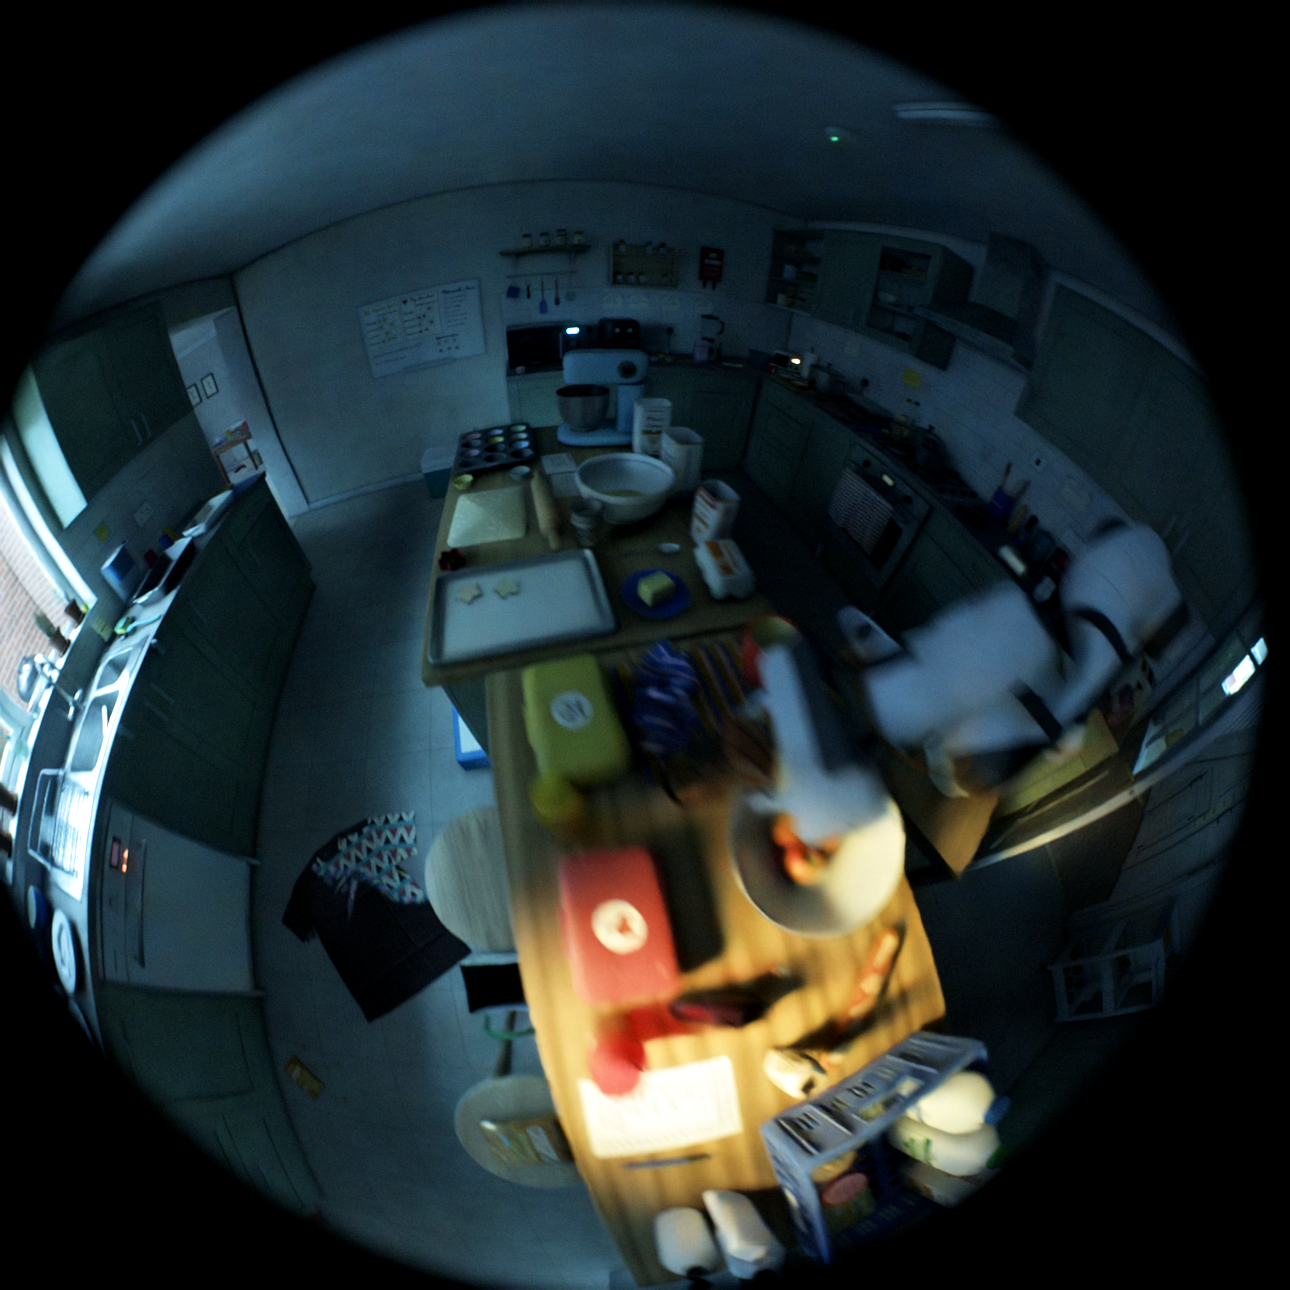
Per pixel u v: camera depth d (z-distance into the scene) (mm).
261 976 797
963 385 1272
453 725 1490
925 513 1393
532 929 456
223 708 1143
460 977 1000
